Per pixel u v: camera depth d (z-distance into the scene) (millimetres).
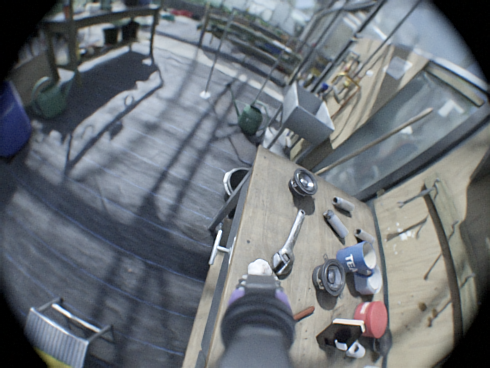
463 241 245
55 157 873
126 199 1031
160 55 2207
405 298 362
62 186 831
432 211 392
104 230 869
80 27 791
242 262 327
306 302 332
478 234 211
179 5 5165
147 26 2871
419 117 530
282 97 3074
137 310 736
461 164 311
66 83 1189
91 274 709
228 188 1193
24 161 705
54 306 445
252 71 3246
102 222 884
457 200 308
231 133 1831
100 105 1280
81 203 862
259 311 111
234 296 149
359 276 393
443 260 297
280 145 1662
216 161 1539
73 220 789
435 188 363
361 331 248
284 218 430
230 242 461
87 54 1125
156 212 1087
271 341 86
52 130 929
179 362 661
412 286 361
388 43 789
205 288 779
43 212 688
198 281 979
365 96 939
